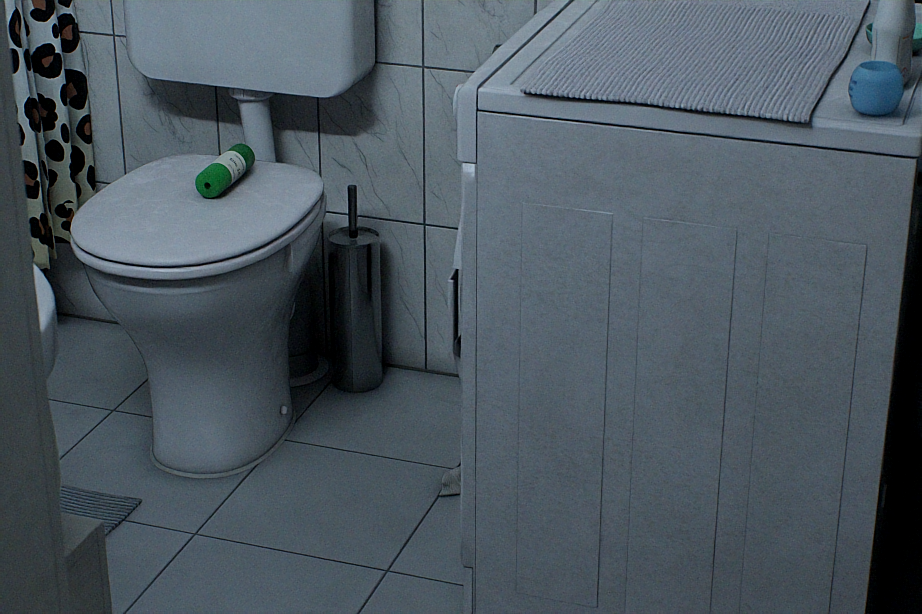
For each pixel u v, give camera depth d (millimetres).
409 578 2750
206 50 3116
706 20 2501
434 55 3131
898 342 2251
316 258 3377
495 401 2423
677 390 2324
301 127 3275
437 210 3252
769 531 2363
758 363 2272
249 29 3072
